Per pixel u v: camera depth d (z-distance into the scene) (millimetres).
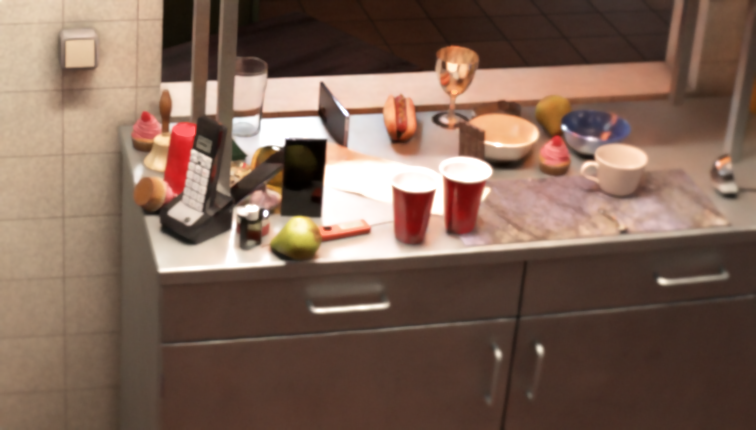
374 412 3128
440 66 3416
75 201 3481
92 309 3591
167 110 3201
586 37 6484
